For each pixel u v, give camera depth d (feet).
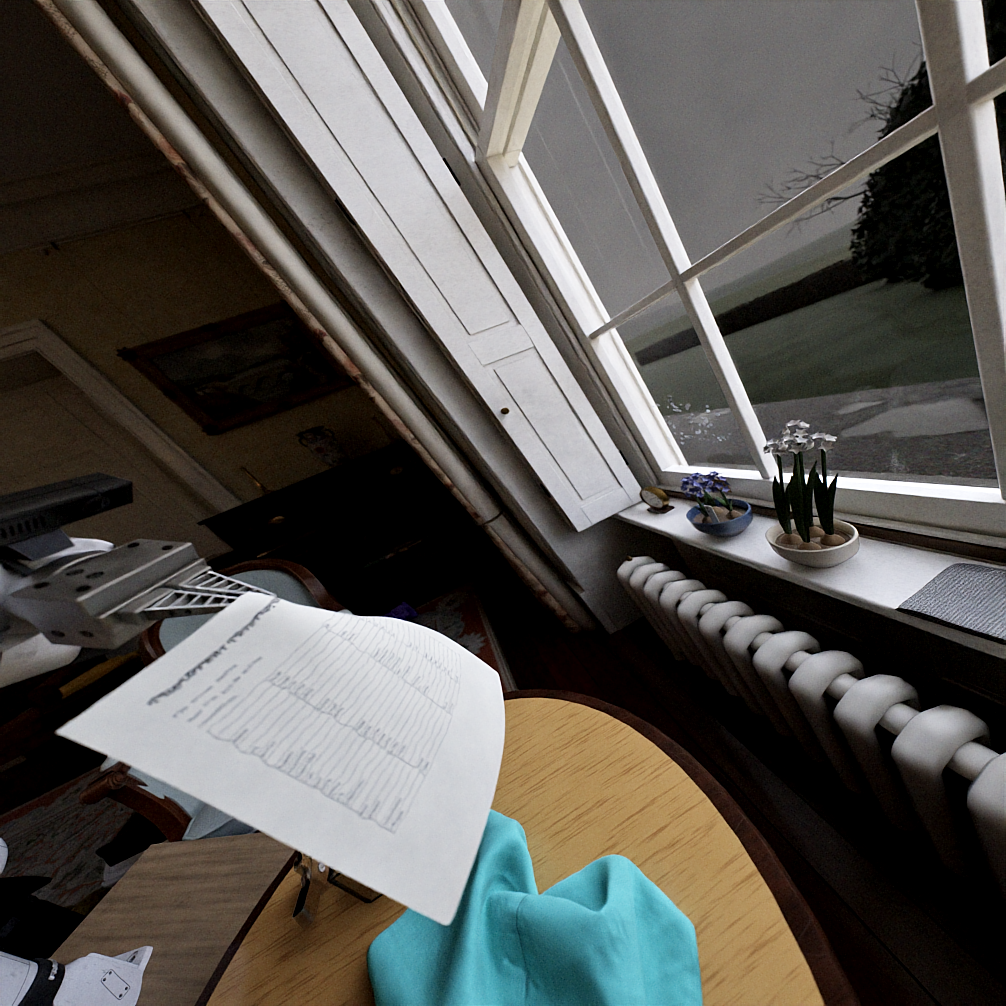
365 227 2.605
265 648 0.759
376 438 8.575
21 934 2.693
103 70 2.377
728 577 3.837
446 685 1.015
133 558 0.834
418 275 2.761
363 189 2.580
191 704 0.663
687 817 1.165
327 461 7.637
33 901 2.837
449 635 5.757
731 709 2.975
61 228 6.376
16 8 4.110
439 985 0.952
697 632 2.488
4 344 6.432
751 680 2.152
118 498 0.896
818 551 1.782
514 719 1.792
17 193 5.839
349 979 1.101
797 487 1.797
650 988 0.873
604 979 0.830
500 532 4.106
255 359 7.441
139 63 2.397
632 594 3.292
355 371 3.235
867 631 2.562
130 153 5.993
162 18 2.331
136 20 2.542
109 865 3.284
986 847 1.247
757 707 2.517
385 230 2.644
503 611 5.838
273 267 2.882
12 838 5.147
